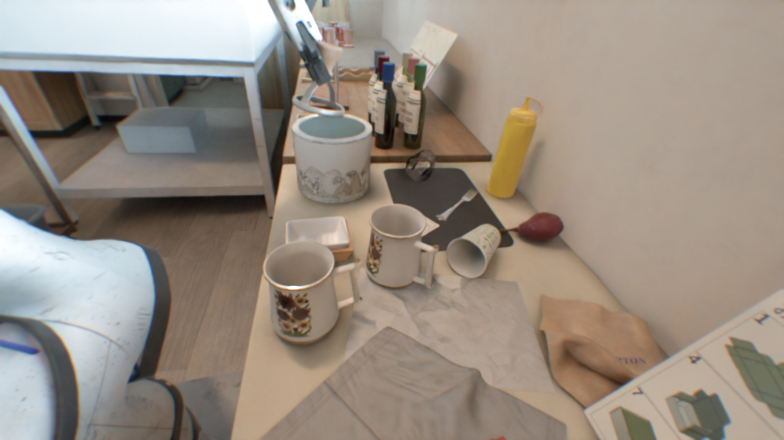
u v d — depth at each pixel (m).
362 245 0.683
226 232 1.890
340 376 0.456
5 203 1.964
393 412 0.423
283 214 0.751
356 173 0.777
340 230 0.657
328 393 0.436
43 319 0.260
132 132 2.004
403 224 0.613
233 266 1.680
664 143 0.520
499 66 0.999
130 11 1.321
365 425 0.408
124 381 0.293
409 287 0.598
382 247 0.546
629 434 0.372
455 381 0.453
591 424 0.407
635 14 0.559
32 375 0.233
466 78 1.235
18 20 1.286
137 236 1.812
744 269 0.426
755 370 0.310
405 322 0.537
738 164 0.428
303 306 0.449
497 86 1.016
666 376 0.363
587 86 0.668
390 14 2.546
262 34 1.681
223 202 2.125
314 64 0.635
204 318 1.423
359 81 1.656
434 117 1.297
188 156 2.093
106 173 1.865
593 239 0.669
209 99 3.704
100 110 2.961
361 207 0.795
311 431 0.399
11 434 0.211
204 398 0.588
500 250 0.701
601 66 0.632
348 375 0.457
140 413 0.323
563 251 0.712
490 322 0.548
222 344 1.332
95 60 1.403
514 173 0.829
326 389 0.440
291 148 0.984
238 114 2.741
